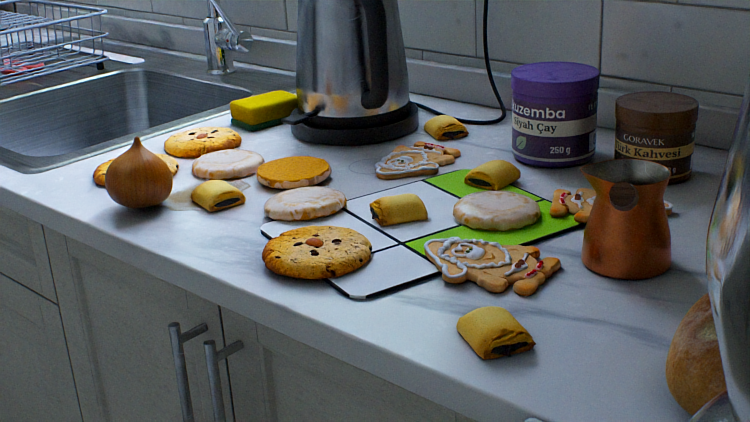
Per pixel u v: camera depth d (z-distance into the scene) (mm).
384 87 1113
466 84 1334
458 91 1349
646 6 1133
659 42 1137
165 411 1094
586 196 960
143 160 986
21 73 1673
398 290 805
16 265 1260
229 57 1573
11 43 1968
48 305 1228
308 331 773
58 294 1194
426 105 1345
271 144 1210
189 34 1750
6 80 1560
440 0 1348
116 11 1941
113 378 1164
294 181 1035
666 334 712
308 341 778
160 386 1082
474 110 1308
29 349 1330
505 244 873
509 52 1295
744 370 176
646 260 791
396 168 1071
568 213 935
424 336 729
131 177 974
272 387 925
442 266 819
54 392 1328
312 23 1160
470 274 808
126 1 1903
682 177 1002
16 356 1375
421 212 933
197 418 1055
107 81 1640
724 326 181
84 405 1253
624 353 690
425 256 858
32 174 1148
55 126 1578
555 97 1032
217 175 1087
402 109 1215
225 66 1572
